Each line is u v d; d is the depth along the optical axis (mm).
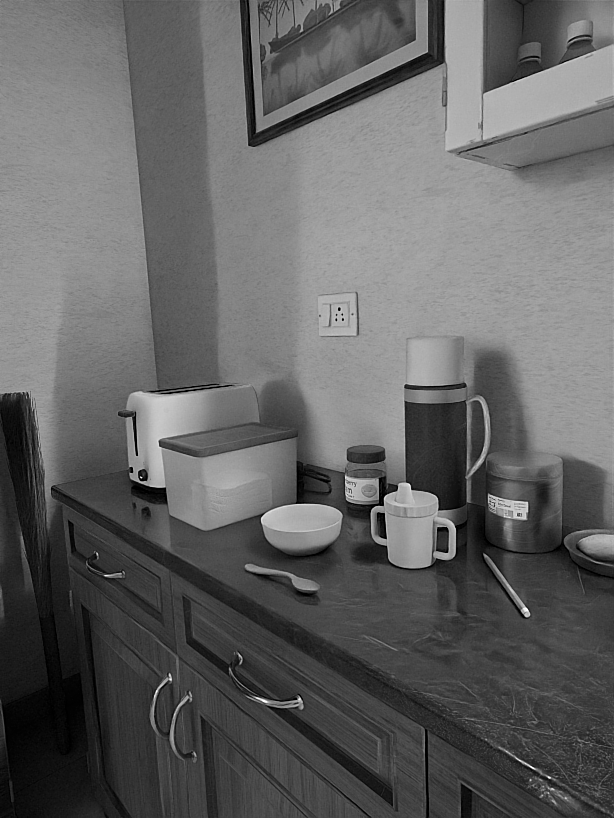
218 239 1467
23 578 1620
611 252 774
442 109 936
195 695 844
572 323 825
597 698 474
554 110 643
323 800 634
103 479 1231
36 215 1560
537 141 721
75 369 1664
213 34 1365
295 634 605
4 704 1619
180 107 1515
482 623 593
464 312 954
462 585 678
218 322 1520
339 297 1157
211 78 1395
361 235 1101
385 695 513
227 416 1156
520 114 671
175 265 1648
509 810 447
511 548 766
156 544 850
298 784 668
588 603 626
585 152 782
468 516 908
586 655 532
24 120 1522
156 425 1073
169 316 1717
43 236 1576
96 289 1683
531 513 749
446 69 732
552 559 739
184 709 880
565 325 833
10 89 1495
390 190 1036
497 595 651
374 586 684
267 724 702
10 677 1623
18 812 1362
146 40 1596
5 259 1519
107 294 1706
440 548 788
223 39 1339
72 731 1622
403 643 563
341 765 598
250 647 715
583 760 410
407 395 857
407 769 527
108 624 1088
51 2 1542
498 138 706
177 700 895
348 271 1140
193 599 807
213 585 726
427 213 983
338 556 776
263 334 1379
